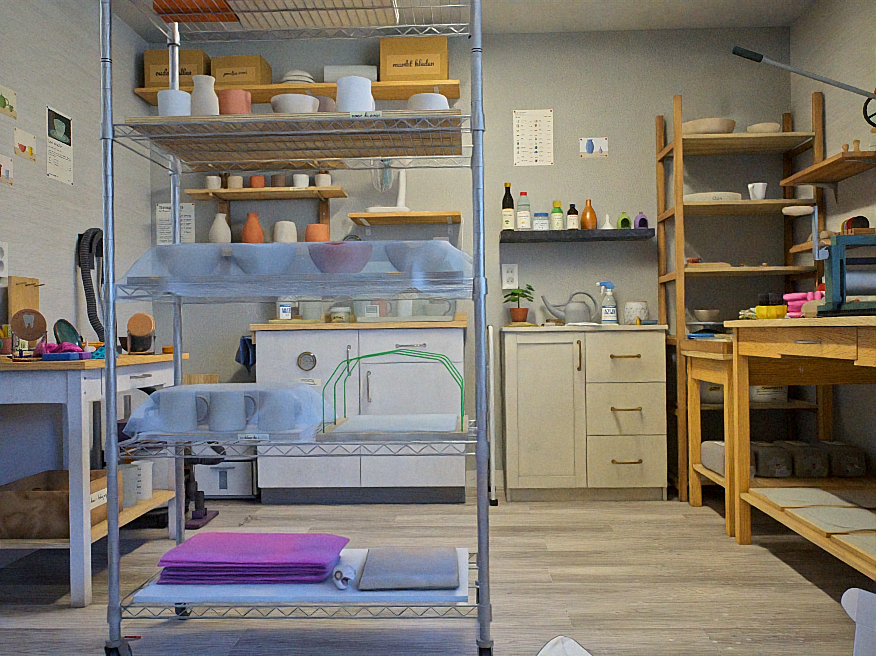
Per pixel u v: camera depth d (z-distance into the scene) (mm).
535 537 3147
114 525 1840
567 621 2240
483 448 1803
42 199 3161
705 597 2421
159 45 4238
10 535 2464
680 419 3742
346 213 4204
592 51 4158
